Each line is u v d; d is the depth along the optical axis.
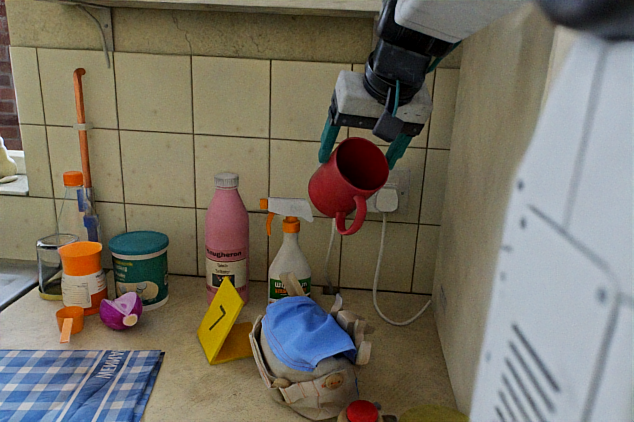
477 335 0.630
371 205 0.998
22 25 0.994
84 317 0.936
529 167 0.172
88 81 1.010
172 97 1.006
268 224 0.932
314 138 1.007
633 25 0.113
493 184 0.604
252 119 1.006
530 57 0.500
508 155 0.551
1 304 0.967
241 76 0.982
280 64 0.969
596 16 0.115
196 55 0.984
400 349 0.884
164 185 1.064
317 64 0.964
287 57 0.971
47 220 1.112
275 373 0.713
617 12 0.109
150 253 0.933
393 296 1.074
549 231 0.154
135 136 1.037
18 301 0.982
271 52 0.971
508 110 0.563
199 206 1.072
